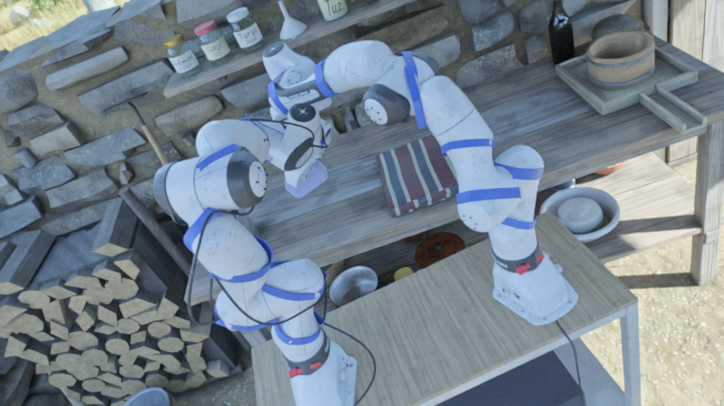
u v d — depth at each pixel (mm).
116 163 2155
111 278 1901
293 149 1313
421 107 1127
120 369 2208
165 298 1993
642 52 1583
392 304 1479
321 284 1161
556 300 1267
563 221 1912
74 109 1998
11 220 2200
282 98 1403
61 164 2123
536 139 1629
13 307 1909
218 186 929
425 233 2210
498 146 1668
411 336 1372
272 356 1482
